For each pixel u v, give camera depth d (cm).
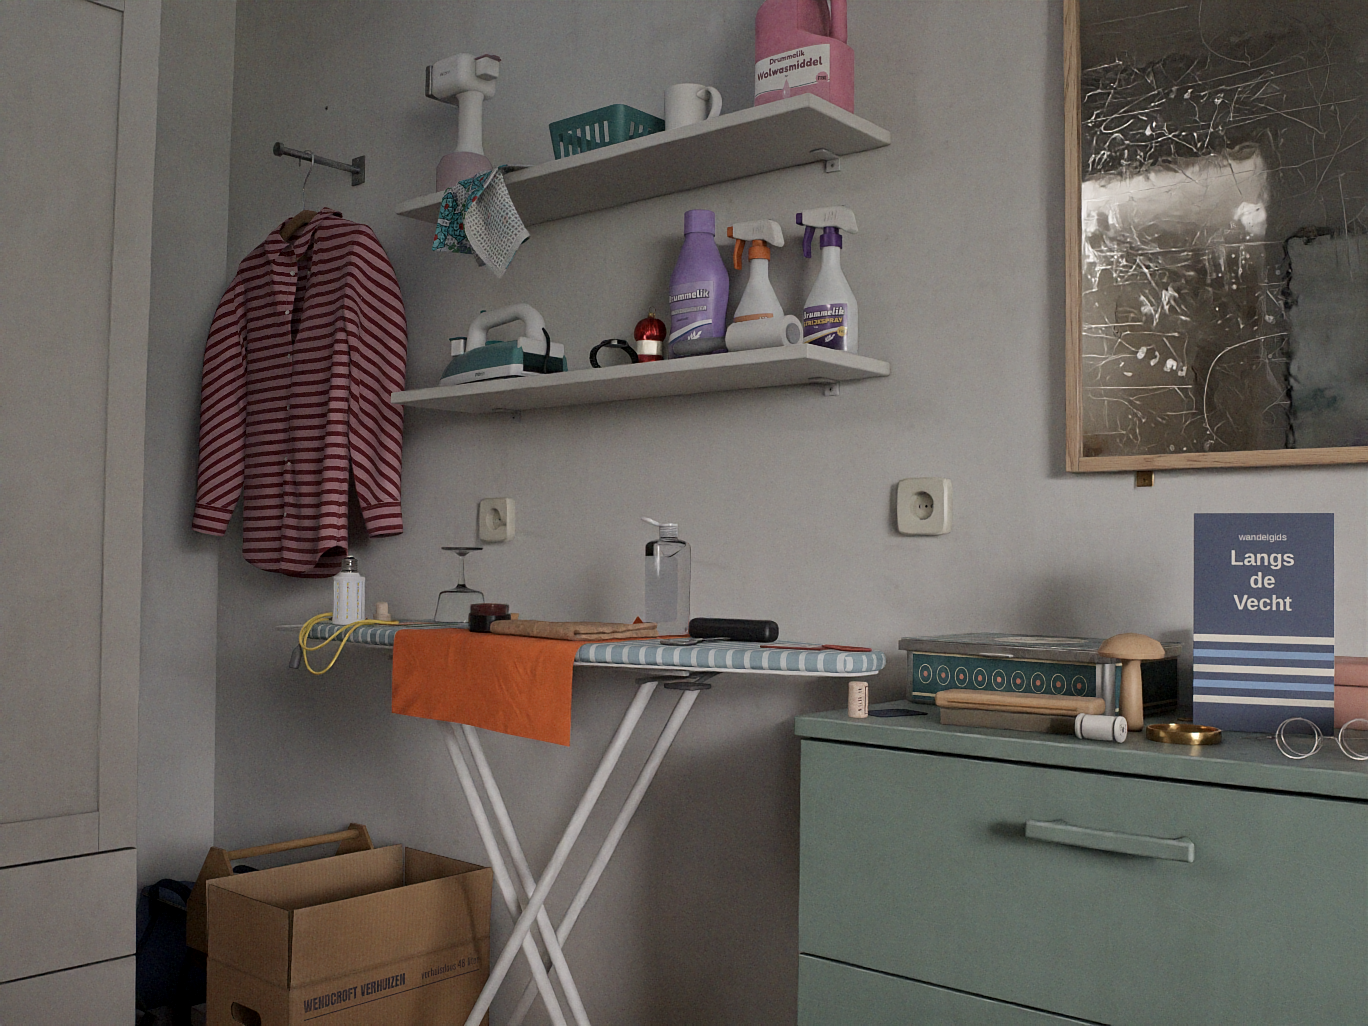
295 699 284.0
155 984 265.3
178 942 265.0
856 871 139.2
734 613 206.2
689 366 186.1
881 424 189.9
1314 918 109.4
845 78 182.7
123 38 226.6
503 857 239.1
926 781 134.2
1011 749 127.5
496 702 177.4
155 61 231.3
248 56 306.3
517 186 213.9
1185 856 112.8
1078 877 123.2
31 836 213.1
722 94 211.3
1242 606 133.4
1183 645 160.5
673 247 217.1
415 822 255.9
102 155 224.6
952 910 131.7
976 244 180.8
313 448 253.0
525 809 235.7
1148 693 147.2
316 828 277.5
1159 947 117.9
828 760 142.0
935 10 186.1
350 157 277.6
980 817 130.1
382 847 249.2
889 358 189.3
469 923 231.7
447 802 249.8
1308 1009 109.3
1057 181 173.2
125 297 226.9
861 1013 138.2
